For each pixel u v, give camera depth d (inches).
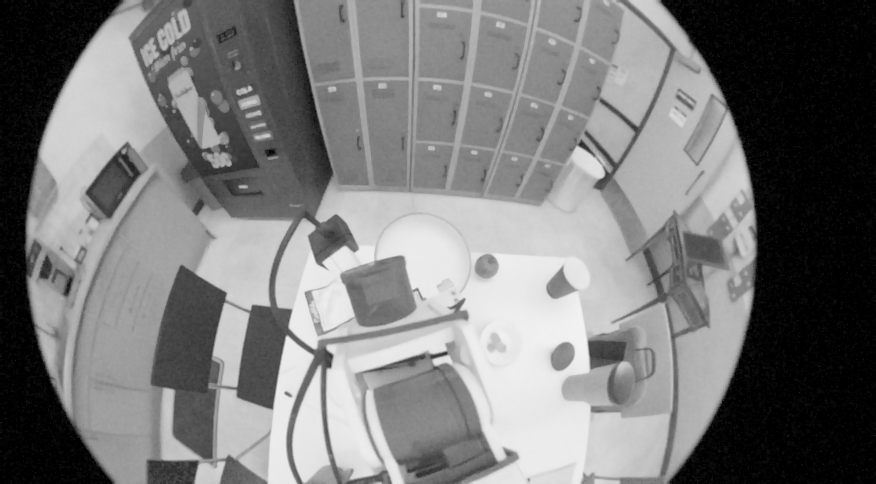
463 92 38.53
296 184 49.59
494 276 20.67
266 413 34.22
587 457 20.77
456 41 28.71
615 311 41.82
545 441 10.98
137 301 28.89
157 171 33.47
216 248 59.35
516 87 34.38
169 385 12.55
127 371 20.08
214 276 53.53
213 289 23.25
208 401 33.00
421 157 55.89
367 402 3.88
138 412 17.88
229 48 19.63
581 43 19.34
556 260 21.23
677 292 18.34
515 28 22.90
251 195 53.63
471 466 2.59
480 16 22.86
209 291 22.50
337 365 4.01
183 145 36.23
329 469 10.49
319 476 9.10
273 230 62.19
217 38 17.07
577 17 14.59
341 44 31.00
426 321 4.53
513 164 52.69
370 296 5.65
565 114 35.71
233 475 14.26
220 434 28.82
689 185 20.45
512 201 65.40
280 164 44.11
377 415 3.45
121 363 19.01
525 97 35.76
